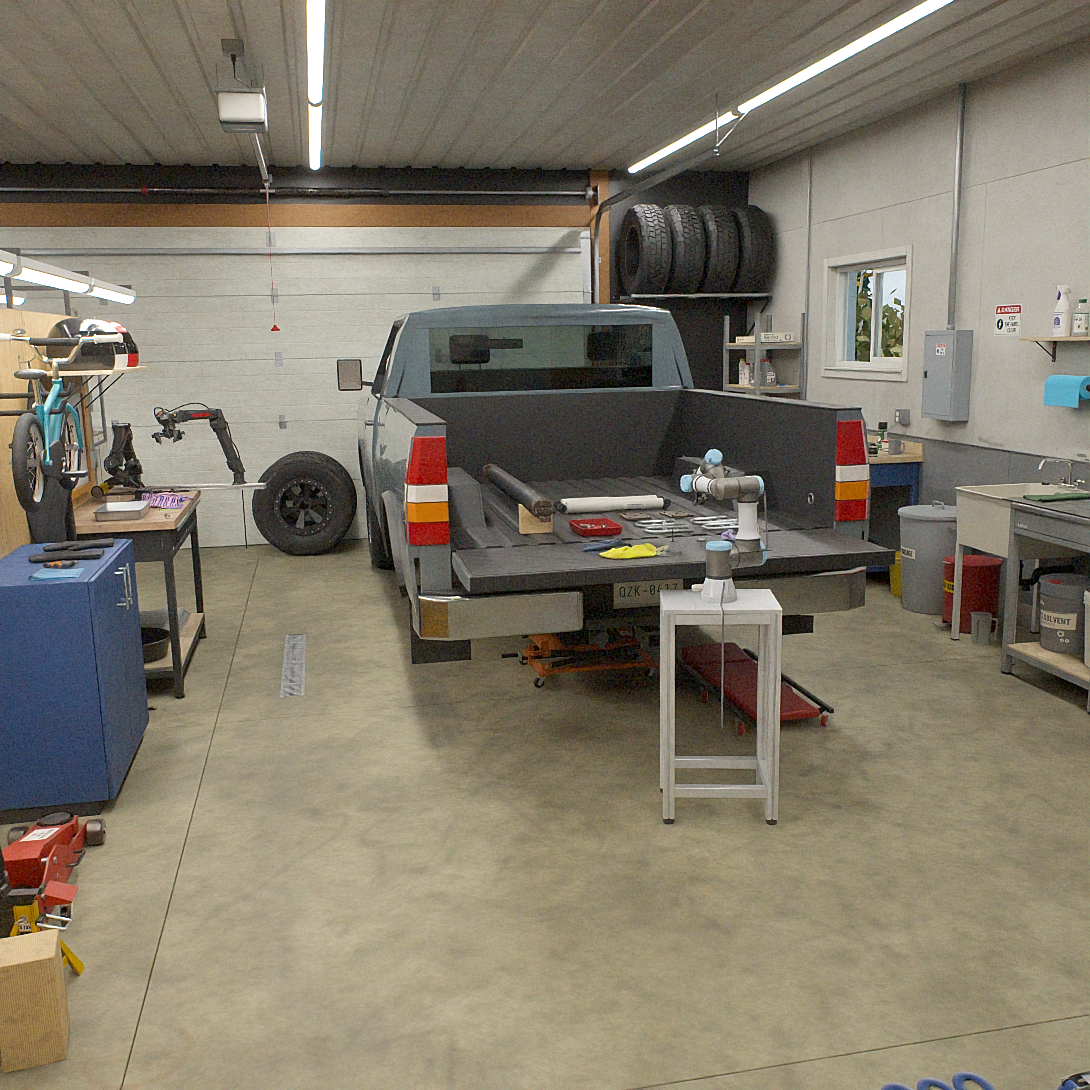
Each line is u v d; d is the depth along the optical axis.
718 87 6.589
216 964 3.058
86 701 3.961
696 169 9.706
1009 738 4.630
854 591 4.631
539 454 6.373
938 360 6.855
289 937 3.189
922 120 7.087
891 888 3.399
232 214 9.030
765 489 5.236
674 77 6.262
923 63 6.057
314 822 3.955
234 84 6.211
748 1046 2.657
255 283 9.117
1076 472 5.836
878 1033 2.696
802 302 8.972
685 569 3.985
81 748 3.988
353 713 5.115
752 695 4.954
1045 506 5.092
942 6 5.044
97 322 5.492
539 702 5.216
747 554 3.833
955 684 5.355
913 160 7.218
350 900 3.395
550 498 5.731
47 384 5.245
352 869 3.595
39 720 3.939
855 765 4.375
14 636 3.869
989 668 5.598
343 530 8.964
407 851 3.714
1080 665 5.093
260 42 5.364
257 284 9.122
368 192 9.142
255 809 4.077
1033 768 4.308
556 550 4.276
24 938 2.689
